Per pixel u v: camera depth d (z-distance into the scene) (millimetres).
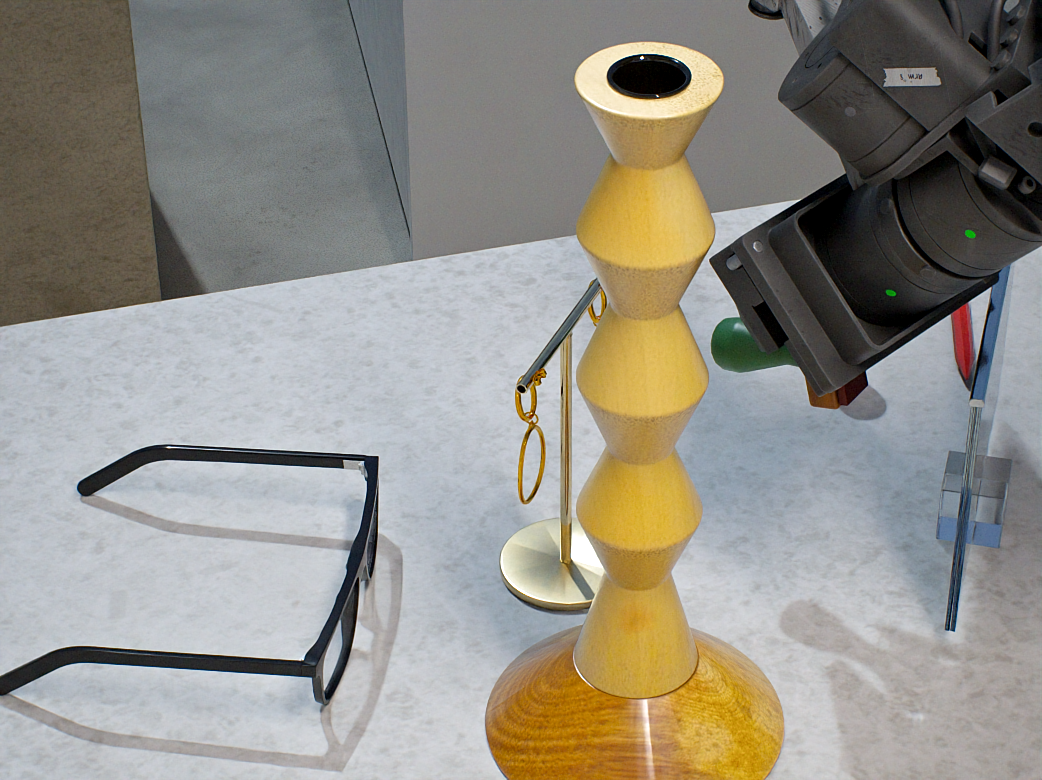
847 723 1070
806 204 1038
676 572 1145
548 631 1115
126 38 2289
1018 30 940
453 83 2407
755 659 1100
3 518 1178
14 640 1114
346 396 1248
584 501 996
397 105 2496
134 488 1194
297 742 1064
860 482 1193
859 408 1237
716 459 1207
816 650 1104
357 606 1104
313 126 2849
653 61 900
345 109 2876
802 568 1146
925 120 942
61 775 1050
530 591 1129
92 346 1282
